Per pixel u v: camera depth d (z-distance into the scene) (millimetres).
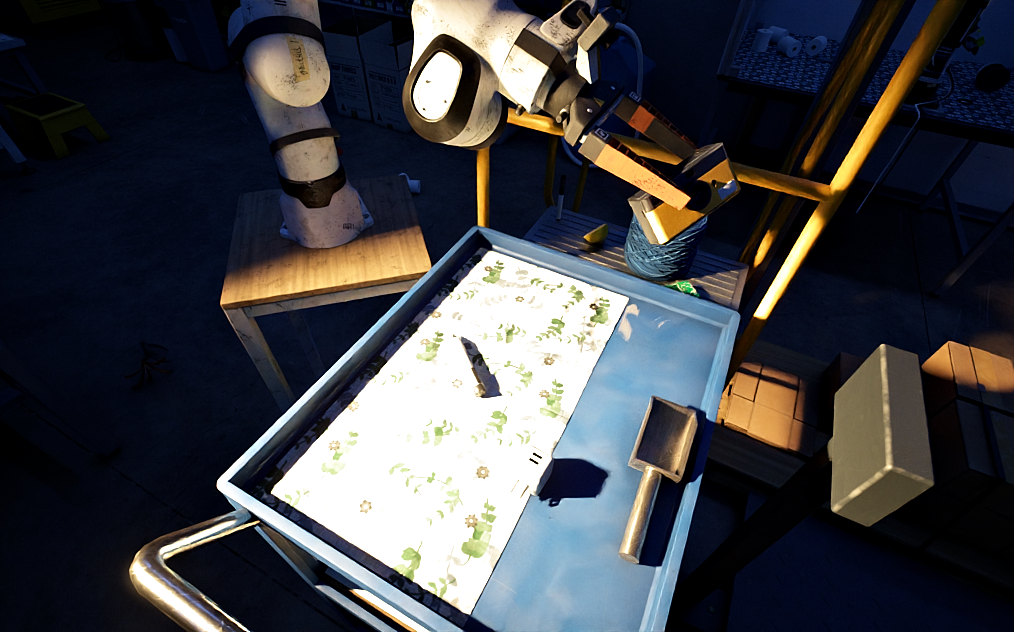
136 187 2620
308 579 756
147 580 394
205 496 1439
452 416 642
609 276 825
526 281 841
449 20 514
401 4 3194
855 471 602
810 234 692
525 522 547
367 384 674
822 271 2304
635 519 531
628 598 496
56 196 2533
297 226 927
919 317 2099
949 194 2434
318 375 1527
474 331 752
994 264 2390
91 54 4041
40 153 2845
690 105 3129
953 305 2162
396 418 637
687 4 2789
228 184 2673
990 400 1266
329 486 568
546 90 524
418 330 750
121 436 1568
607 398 672
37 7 4137
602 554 526
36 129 3057
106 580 1272
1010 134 1691
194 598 388
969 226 2627
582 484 582
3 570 1280
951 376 1338
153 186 2633
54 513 1389
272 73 664
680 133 570
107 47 4175
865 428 620
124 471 1485
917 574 1287
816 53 2221
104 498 1424
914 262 2379
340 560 485
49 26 4260
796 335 1996
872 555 1318
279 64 659
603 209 2623
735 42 1918
